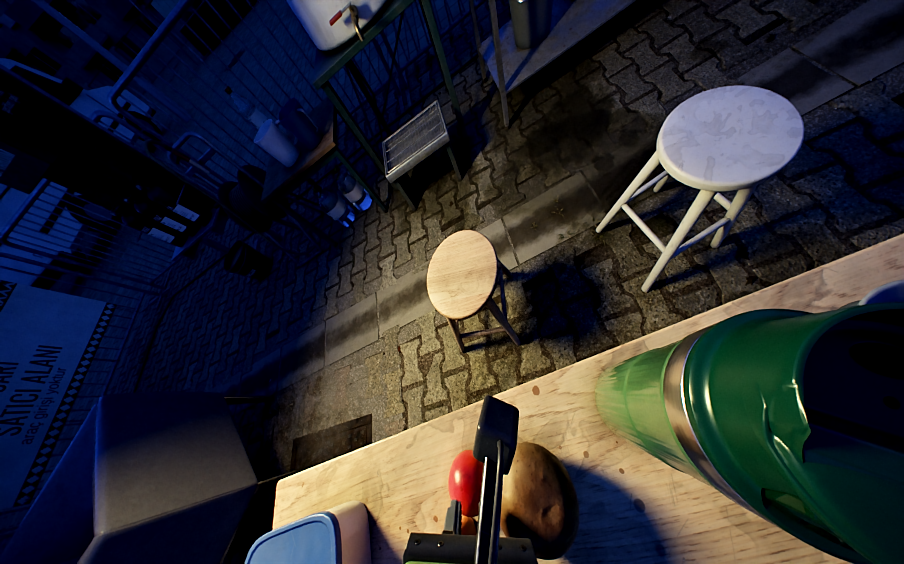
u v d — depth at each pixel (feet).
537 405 0.948
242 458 3.545
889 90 2.711
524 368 3.341
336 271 5.727
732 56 3.521
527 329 3.491
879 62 2.817
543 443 0.900
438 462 1.032
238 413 5.557
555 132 4.392
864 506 0.190
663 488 0.739
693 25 3.936
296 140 4.325
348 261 5.665
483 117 5.317
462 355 3.779
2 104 3.546
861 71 2.860
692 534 0.687
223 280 8.049
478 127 5.280
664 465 0.753
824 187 2.663
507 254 4.023
